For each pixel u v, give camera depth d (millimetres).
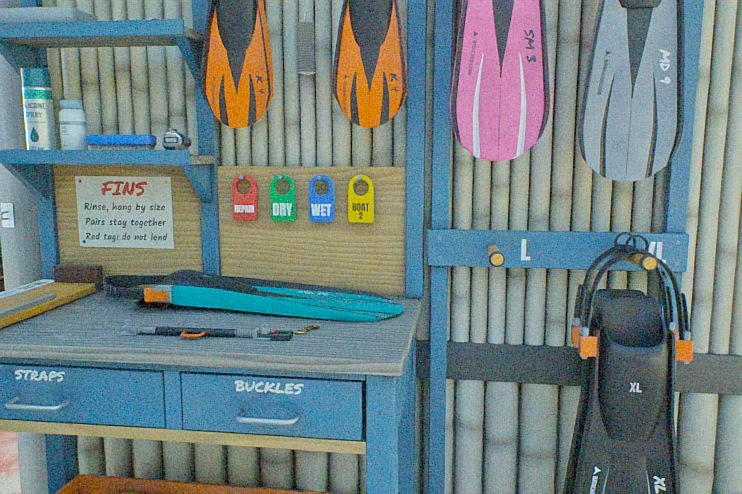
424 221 1491
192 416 1138
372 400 1083
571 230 1457
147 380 1141
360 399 1087
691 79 1321
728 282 1411
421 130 1417
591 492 1295
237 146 1535
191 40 1387
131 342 1146
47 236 1591
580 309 1334
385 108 1352
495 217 1467
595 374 1243
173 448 1677
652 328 1265
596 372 1242
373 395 1082
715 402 1463
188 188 1533
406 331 1211
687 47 1314
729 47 1344
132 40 1399
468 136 1241
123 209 1564
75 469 1689
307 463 1625
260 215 1516
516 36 1203
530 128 1221
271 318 1305
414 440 1515
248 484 1665
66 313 1350
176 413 1144
